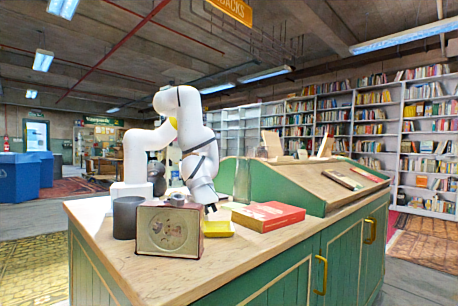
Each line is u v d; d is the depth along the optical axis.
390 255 2.264
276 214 0.676
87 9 3.683
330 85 4.865
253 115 6.755
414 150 3.864
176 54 5.170
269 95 6.971
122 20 3.975
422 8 3.395
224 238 0.576
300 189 0.828
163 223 0.470
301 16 3.170
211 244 0.537
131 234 0.546
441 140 3.790
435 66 3.655
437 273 1.954
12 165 3.677
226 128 7.557
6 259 1.958
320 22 3.303
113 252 0.482
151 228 0.474
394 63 4.498
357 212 1.044
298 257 0.649
